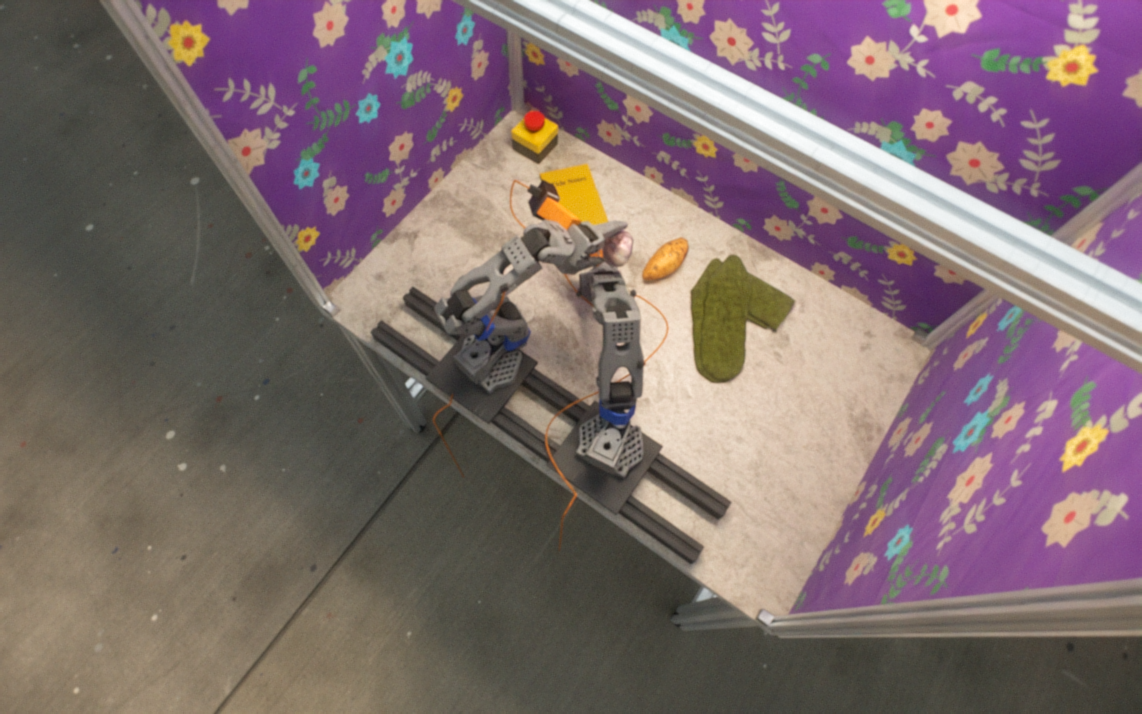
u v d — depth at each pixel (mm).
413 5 952
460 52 1108
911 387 1125
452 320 890
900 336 1168
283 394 1888
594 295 958
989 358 860
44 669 1598
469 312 878
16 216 2117
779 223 1169
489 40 1158
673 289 1199
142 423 1848
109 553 1707
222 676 1597
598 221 1243
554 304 1183
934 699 1599
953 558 619
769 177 1098
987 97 783
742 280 1168
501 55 1216
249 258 2066
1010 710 1591
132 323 1971
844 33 829
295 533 1734
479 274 883
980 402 796
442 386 1079
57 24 2460
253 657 1615
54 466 1796
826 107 928
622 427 979
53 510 1749
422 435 1846
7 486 1773
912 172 251
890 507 860
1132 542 417
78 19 2472
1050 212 846
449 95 1151
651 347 1152
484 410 1064
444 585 1688
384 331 1129
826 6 816
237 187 851
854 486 1059
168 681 1591
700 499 1017
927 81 812
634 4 991
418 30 991
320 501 1769
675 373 1133
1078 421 564
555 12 282
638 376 924
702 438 1088
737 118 262
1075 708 1595
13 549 1708
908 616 585
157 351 1936
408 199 1228
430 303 1146
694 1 924
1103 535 446
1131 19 642
